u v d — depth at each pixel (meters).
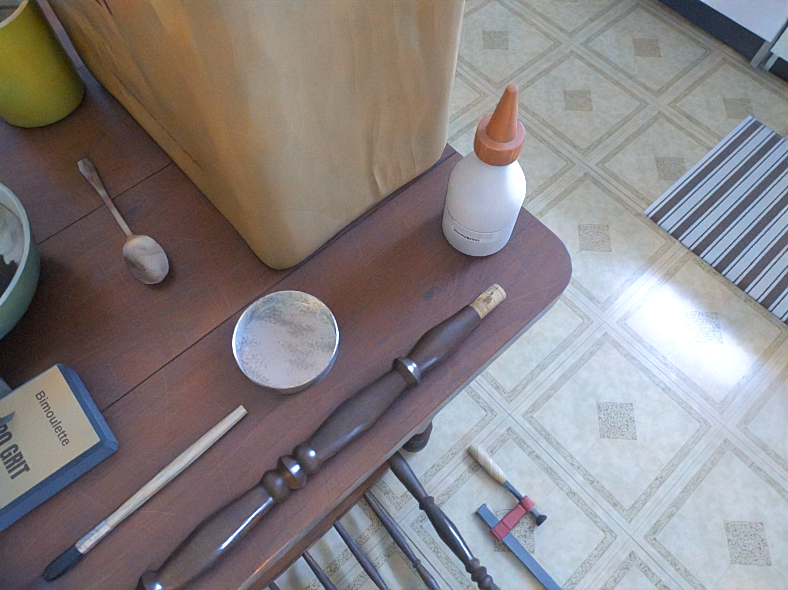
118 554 0.351
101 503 0.364
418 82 0.380
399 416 0.392
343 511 1.014
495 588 0.915
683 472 1.099
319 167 0.371
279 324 0.419
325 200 0.404
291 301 0.427
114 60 0.403
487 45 1.605
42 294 0.427
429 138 0.442
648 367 1.192
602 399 1.159
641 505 1.070
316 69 0.307
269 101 0.294
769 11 1.411
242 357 0.407
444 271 0.443
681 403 1.159
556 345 1.209
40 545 0.352
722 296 1.269
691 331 1.230
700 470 1.101
